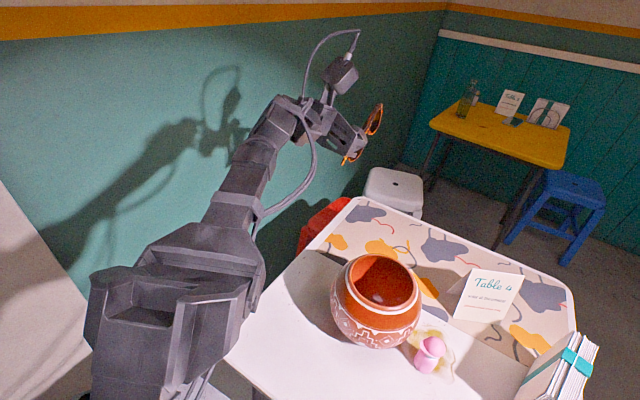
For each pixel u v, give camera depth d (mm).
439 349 479
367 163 1910
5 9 403
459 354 556
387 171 1582
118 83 552
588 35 1584
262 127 353
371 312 465
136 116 604
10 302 506
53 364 621
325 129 504
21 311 527
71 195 567
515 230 1807
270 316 581
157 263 247
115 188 631
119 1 502
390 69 1573
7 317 512
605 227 1939
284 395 476
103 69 524
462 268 726
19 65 436
